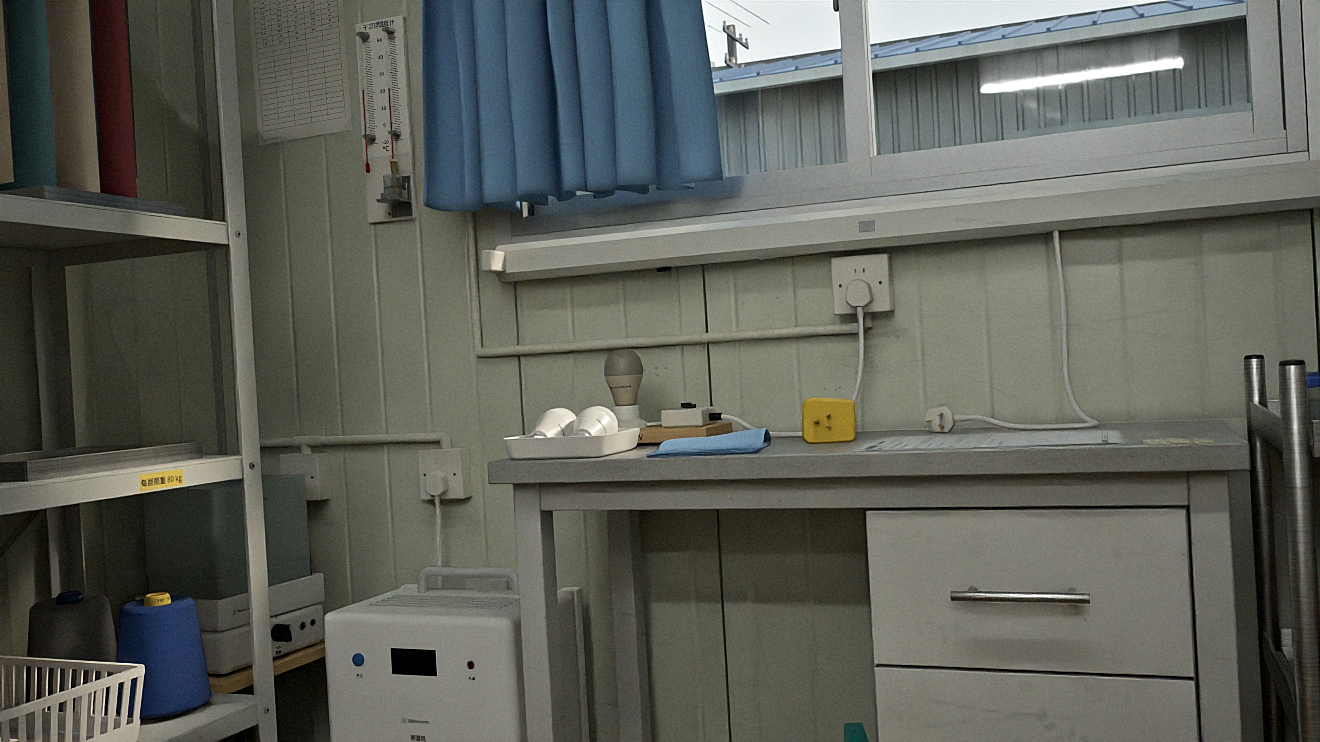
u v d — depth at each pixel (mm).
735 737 1881
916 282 1754
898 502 1407
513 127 1822
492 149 1869
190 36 2230
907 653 1406
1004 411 1712
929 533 1392
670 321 1902
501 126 1871
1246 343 1591
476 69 1873
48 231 1668
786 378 1832
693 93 1781
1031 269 1692
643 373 1922
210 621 1869
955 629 1384
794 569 1837
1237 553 1603
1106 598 1321
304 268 2169
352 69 2116
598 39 1817
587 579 1972
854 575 1801
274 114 2183
